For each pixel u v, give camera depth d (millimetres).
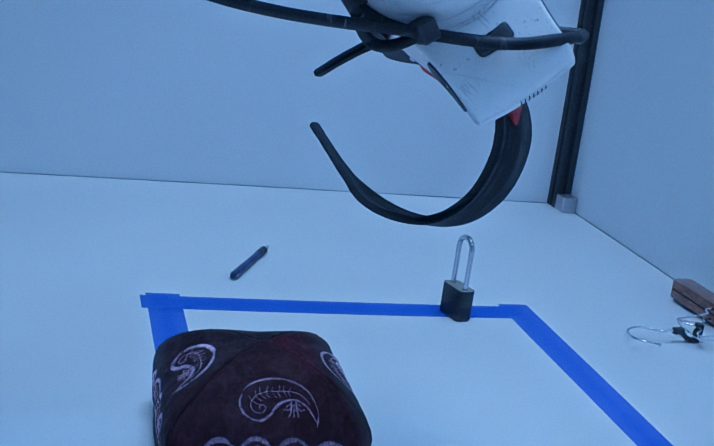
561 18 1795
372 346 1156
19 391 942
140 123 1672
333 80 1729
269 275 1337
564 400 1076
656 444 997
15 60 1595
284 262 1393
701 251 1469
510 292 1389
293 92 1719
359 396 1030
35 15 1583
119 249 1358
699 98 1491
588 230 1743
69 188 1599
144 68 1649
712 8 1464
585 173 1816
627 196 1677
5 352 1016
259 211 1609
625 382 1139
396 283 1368
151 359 1050
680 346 1266
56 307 1144
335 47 1714
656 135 1601
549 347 1215
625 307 1385
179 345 899
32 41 1593
